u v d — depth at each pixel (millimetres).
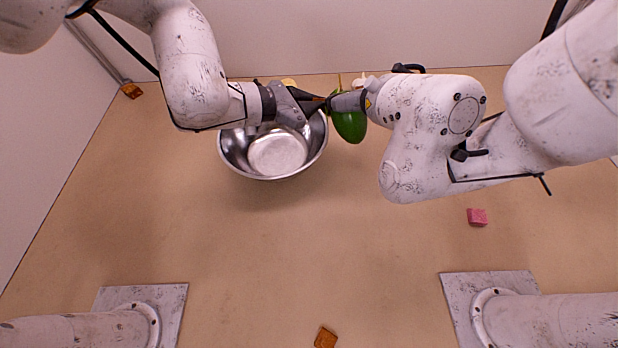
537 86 129
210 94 251
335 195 546
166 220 526
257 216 524
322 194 548
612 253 463
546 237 483
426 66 764
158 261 481
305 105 419
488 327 381
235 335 412
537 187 541
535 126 135
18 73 499
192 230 512
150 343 393
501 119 244
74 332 282
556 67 121
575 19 121
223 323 422
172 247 494
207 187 566
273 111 388
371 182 560
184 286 446
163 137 652
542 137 136
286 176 457
